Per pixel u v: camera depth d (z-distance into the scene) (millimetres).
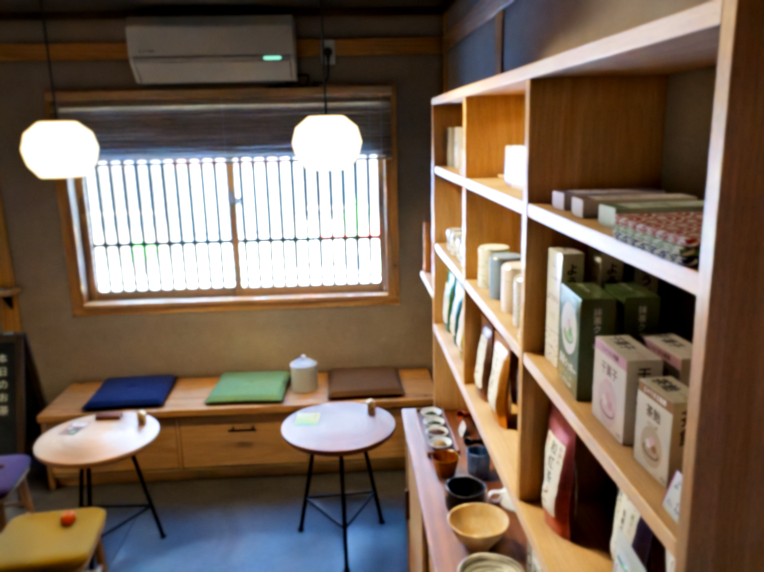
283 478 3542
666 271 644
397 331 3839
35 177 3540
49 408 3454
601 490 1259
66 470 3464
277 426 3471
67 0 3073
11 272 3640
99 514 2490
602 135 1109
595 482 1254
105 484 3529
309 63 3483
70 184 3571
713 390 578
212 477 3560
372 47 3467
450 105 2231
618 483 780
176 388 3681
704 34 590
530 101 1090
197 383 3746
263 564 2845
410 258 3746
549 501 1150
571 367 993
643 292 972
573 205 968
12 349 3322
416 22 3466
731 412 583
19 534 2370
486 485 1953
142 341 3772
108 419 2975
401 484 3454
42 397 3507
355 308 3795
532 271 1155
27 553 2262
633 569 841
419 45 3477
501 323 1364
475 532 1686
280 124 3506
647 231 684
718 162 538
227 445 3480
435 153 2264
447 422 2322
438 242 2334
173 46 3215
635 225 706
